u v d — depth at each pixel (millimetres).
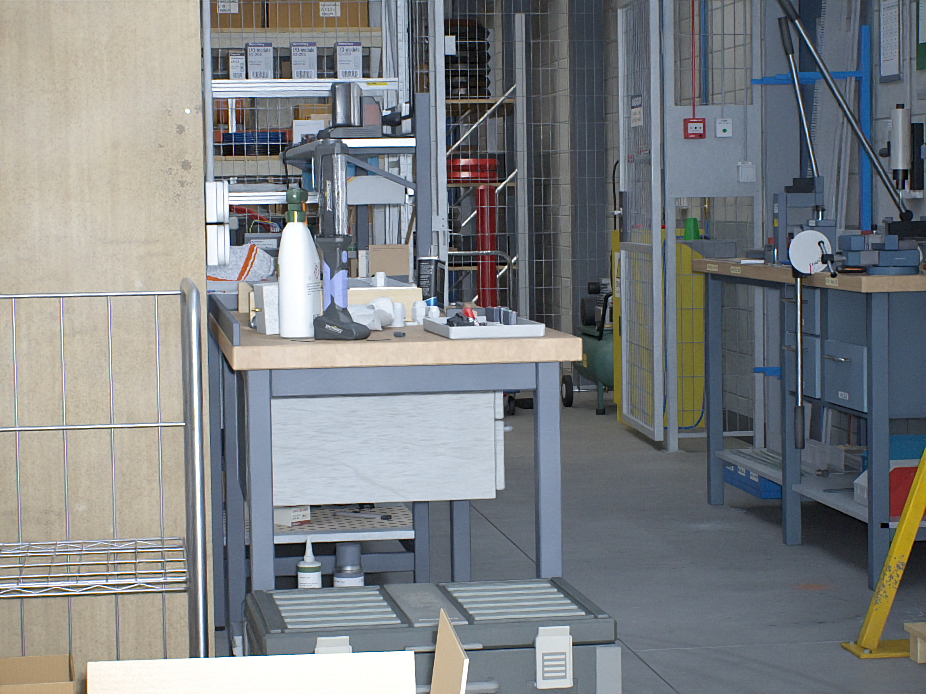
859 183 8813
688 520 8094
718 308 8432
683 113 10129
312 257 4098
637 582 6828
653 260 10218
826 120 8834
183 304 4451
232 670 2338
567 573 7010
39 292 4491
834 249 6975
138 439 4536
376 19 12413
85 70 4477
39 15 4458
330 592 3844
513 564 7197
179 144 4511
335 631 3525
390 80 9315
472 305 4774
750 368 10472
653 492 8862
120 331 4518
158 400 4462
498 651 3562
